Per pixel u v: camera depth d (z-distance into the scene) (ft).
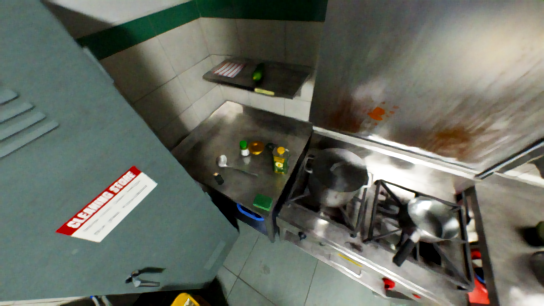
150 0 2.486
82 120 1.184
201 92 3.859
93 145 1.285
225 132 4.247
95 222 1.478
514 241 2.296
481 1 1.614
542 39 1.599
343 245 2.709
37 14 0.892
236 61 3.521
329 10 2.214
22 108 0.945
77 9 1.927
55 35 0.964
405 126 2.798
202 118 4.157
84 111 1.177
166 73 3.024
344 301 4.149
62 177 1.193
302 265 4.690
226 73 3.136
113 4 2.165
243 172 3.430
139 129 1.540
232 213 5.078
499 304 1.945
